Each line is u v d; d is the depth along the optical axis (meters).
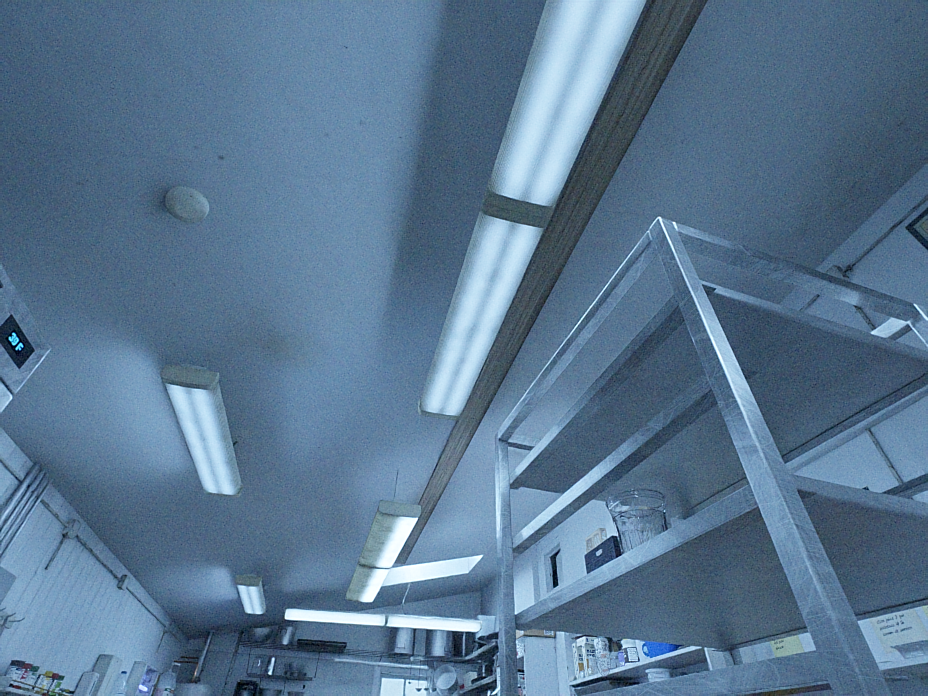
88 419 2.443
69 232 1.647
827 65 1.732
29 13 1.185
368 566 4.137
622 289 0.754
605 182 1.853
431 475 3.833
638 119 1.671
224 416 2.370
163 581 4.497
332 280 2.051
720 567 0.589
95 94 1.347
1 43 1.219
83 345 2.053
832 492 0.446
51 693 3.140
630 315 2.688
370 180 1.722
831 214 2.366
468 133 1.659
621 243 2.229
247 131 1.506
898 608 0.699
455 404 2.297
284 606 6.085
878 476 2.220
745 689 0.420
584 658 3.813
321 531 4.314
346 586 5.937
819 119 1.909
